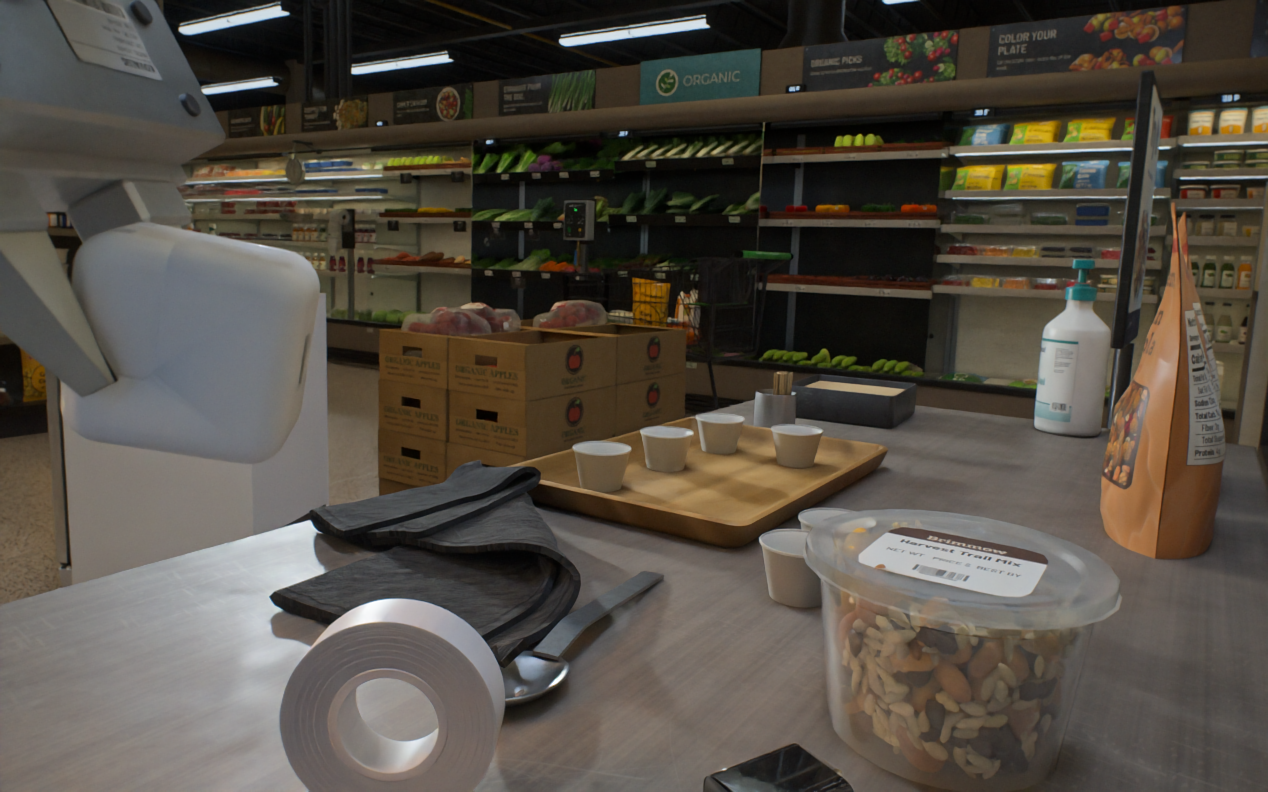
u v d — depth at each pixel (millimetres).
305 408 2442
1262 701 399
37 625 438
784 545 524
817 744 352
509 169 6955
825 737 358
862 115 5024
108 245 181
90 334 179
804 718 372
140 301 184
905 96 4789
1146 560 590
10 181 169
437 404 2961
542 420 2812
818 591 490
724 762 338
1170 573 566
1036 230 4675
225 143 8337
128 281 182
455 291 7793
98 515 2311
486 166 6872
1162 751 355
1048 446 961
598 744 347
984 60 4802
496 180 6833
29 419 4450
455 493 631
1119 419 640
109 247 181
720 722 367
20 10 171
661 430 801
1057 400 1021
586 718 366
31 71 166
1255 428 2640
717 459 820
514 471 627
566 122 6084
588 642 438
